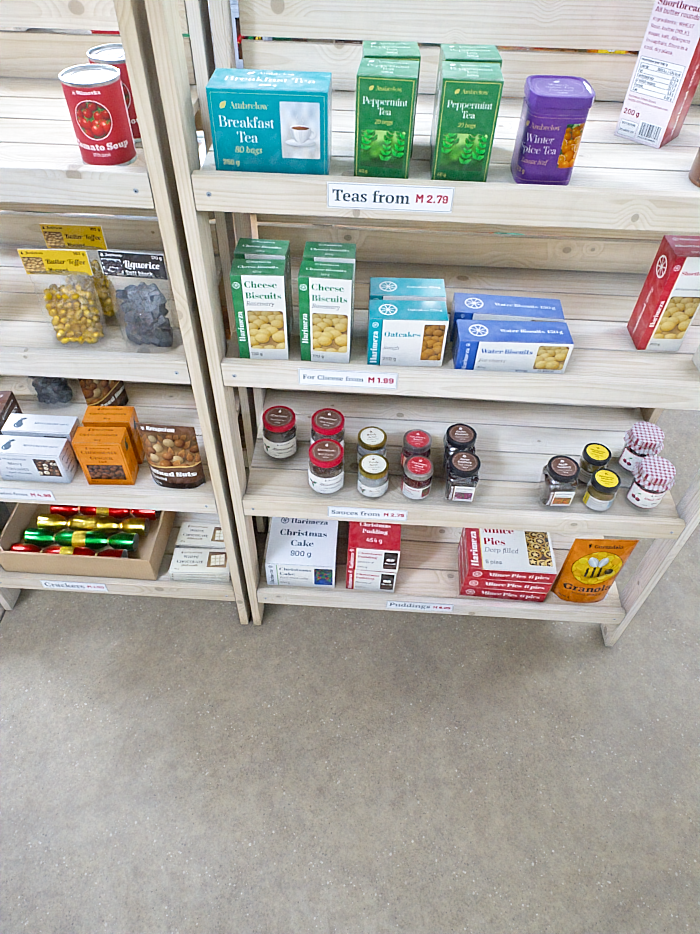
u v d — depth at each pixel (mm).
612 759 1567
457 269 1346
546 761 1561
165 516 1741
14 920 1332
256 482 1435
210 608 1820
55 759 1543
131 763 1540
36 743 1567
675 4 875
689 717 1639
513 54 1063
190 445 1337
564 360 1104
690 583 1904
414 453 1422
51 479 1417
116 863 1403
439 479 1451
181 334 1181
